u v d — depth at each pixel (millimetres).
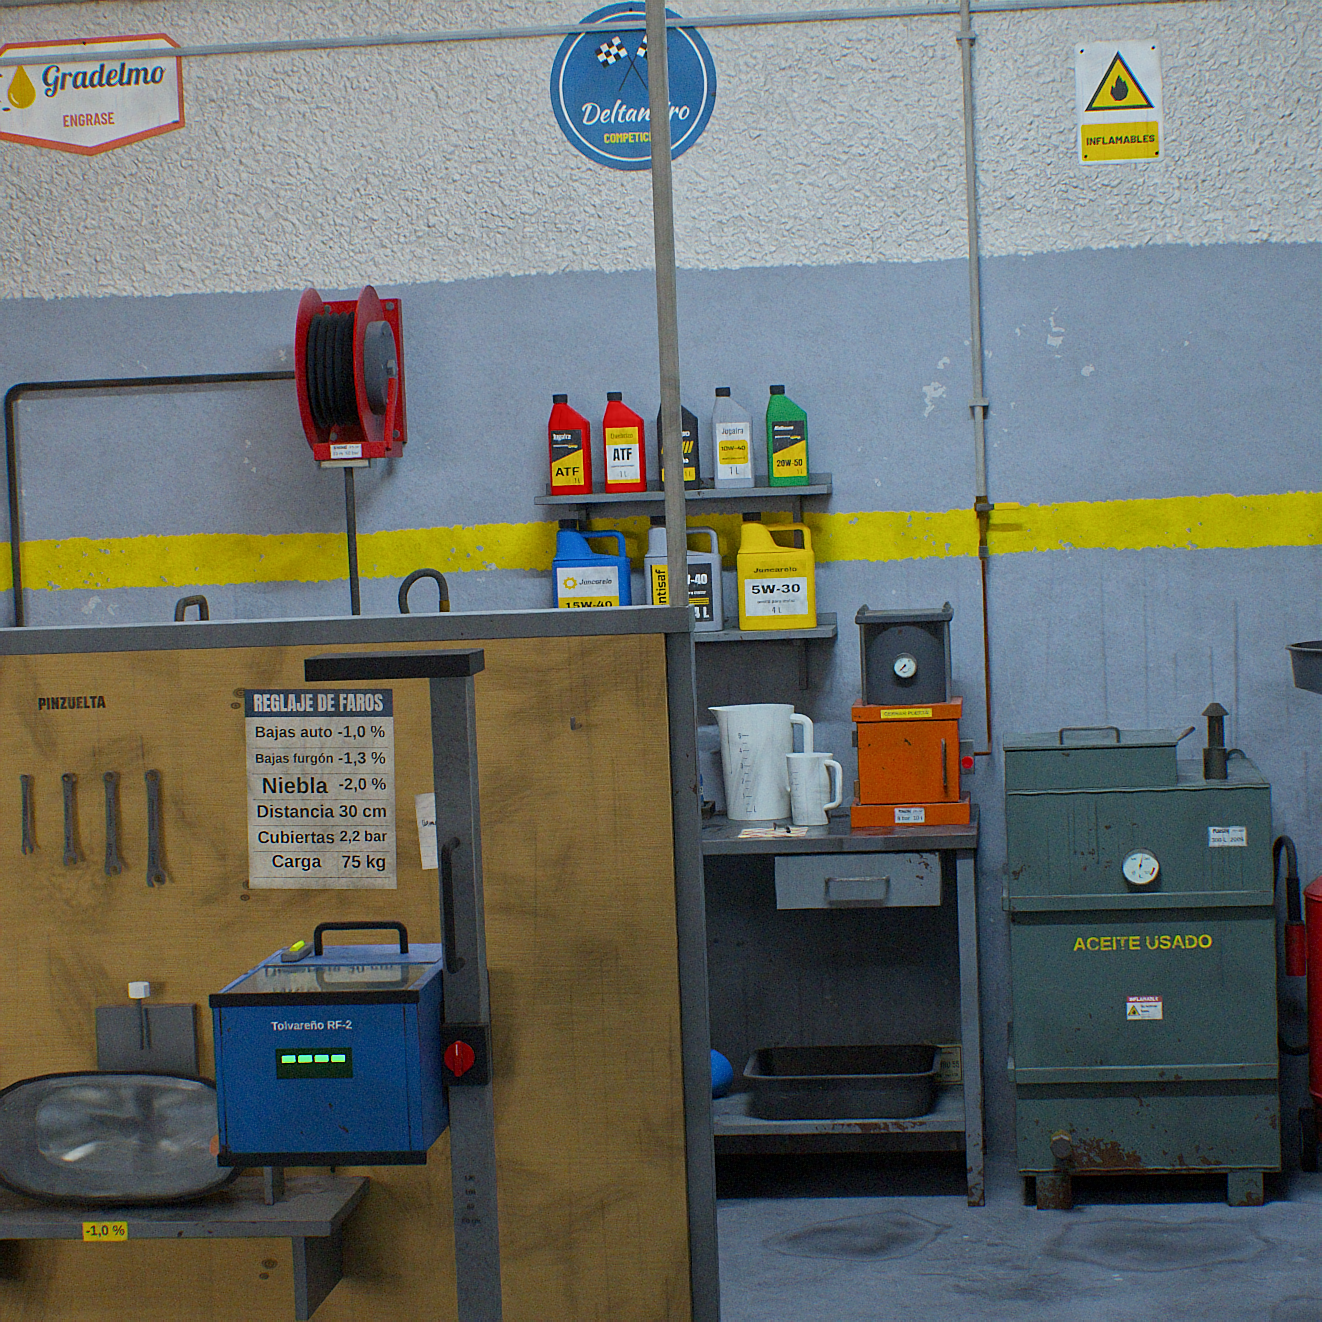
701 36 7894
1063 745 7270
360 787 5051
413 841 5048
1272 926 7245
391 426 7708
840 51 7858
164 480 8122
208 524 8117
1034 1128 7339
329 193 8025
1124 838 7271
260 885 5080
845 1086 7462
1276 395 7794
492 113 7965
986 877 7954
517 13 7941
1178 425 7826
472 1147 4219
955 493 7899
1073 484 7864
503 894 5037
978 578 7906
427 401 8032
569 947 5031
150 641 5074
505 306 7994
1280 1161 7278
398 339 7980
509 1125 5061
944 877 7635
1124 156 7794
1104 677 7887
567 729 5008
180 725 5078
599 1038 5035
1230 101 7760
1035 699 7910
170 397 8106
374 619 5031
